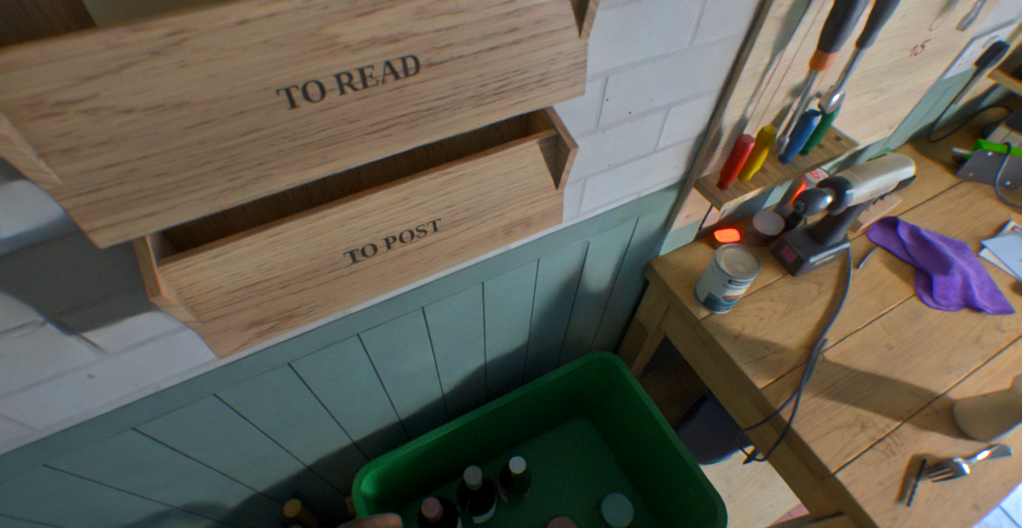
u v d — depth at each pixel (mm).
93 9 254
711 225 952
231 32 254
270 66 273
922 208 1027
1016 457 719
